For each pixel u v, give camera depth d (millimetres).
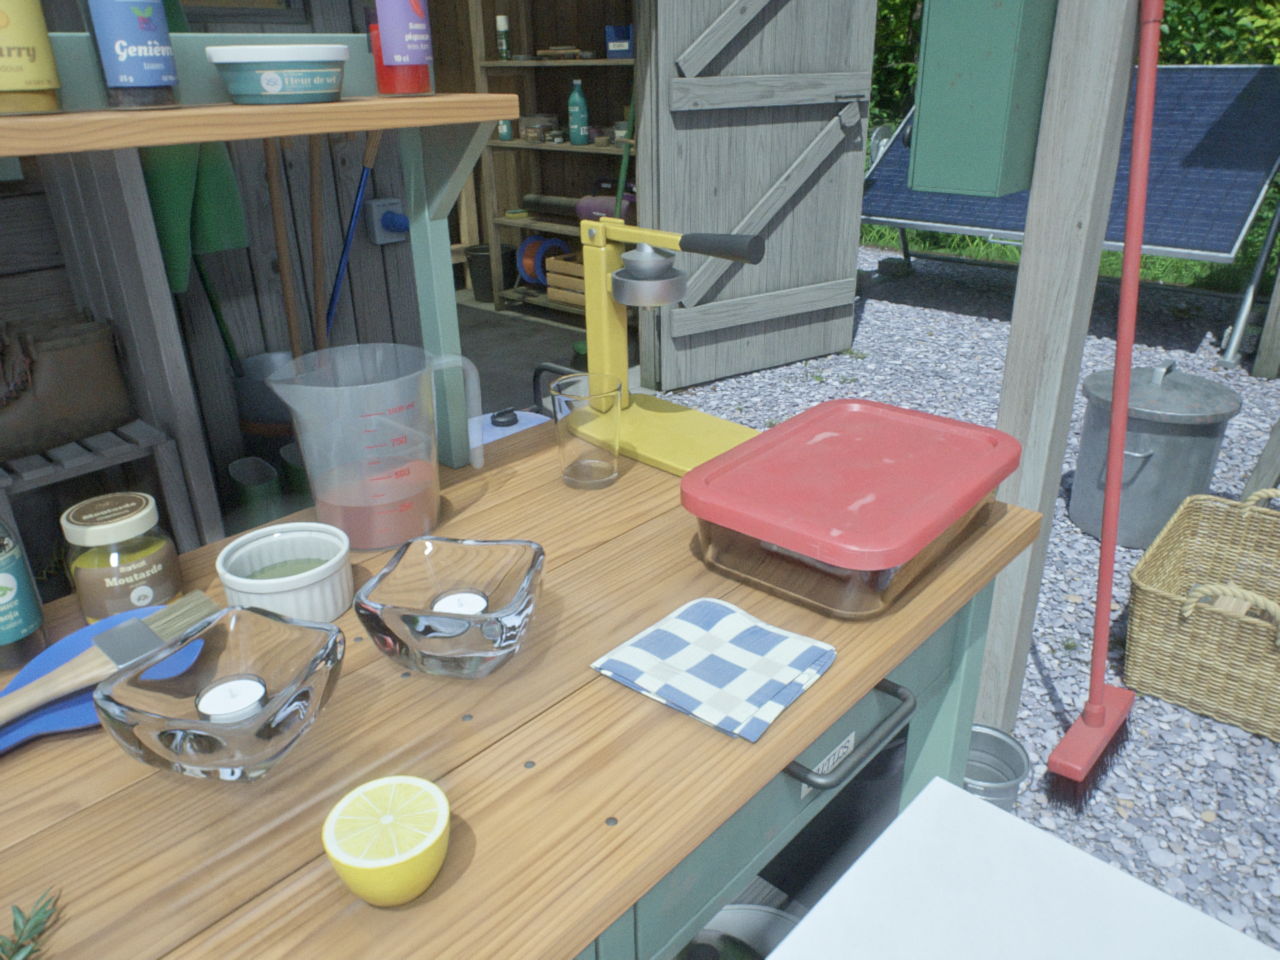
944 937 502
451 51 4872
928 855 553
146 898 448
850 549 608
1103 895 525
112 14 536
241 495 1987
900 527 630
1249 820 1545
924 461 743
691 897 578
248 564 692
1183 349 3948
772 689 574
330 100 635
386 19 673
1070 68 1271
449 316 856
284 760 535
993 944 497
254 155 2214
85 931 431
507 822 489
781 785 631
